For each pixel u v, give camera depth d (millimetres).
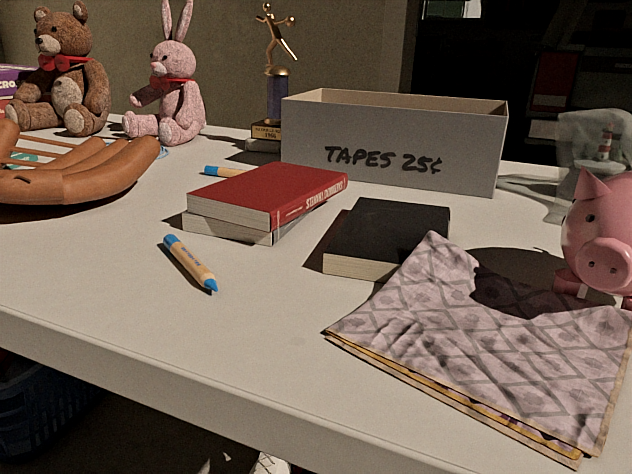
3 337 393
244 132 1072
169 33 937
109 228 535
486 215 612
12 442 1069
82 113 945
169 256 473
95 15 2507
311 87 2156
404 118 678
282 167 631
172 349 335
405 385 308
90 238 508
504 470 249
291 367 321
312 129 731
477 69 8333
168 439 1198
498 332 359
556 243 534
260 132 892
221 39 2262
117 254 474
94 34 2557
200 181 712
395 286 407
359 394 299
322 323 371
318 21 2042
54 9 2605
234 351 336
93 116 971
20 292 401
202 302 395
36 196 505
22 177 493
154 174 739
